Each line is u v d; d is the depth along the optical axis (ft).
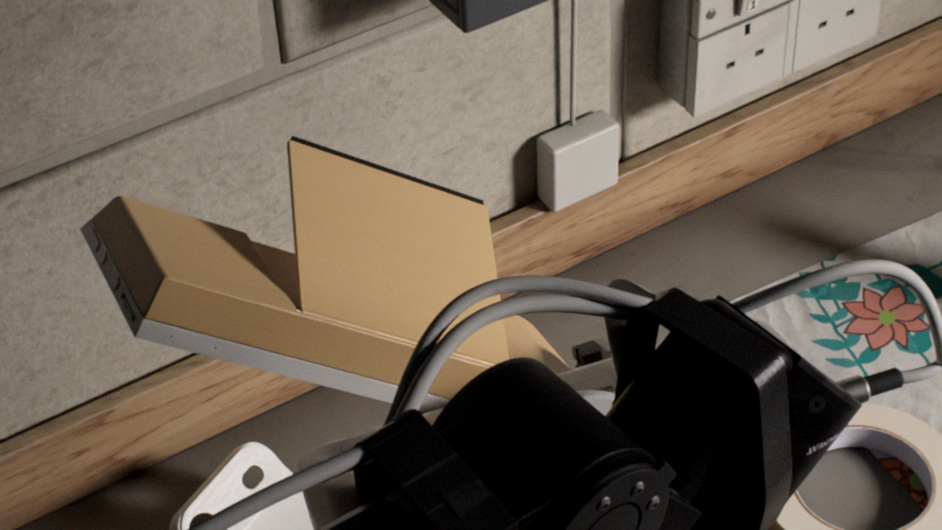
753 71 3.749
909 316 3.791
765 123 4.008
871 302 3.825
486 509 1.734
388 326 2.410
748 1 3.592
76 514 3.500
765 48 3.726
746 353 1.907
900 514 3.427
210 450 3.603
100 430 3.443
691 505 1.935
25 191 3.095
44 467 3.420
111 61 3.036
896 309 3.807
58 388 3.401
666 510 1.884
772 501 1.972
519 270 3.842
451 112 3.542
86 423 3.412
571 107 3.678
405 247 2.509
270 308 2.290
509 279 1.918
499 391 1.845
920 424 3.500
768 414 1.914
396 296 2.448
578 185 3.753
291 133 3.347
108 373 3.449
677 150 3.900
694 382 1.940
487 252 2.607
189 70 3.136
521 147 3.711
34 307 3.255
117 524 3.479
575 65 3.605
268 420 3.654
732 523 2.032
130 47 3.040
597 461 1.776
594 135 3.693
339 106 3.373
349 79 3.348
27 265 3.190
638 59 3.745
